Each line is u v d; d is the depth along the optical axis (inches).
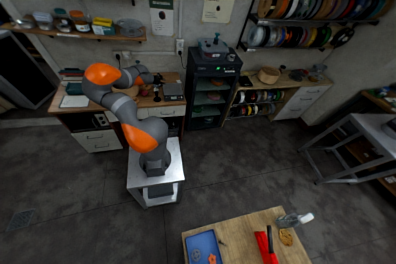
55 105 53.41
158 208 68.15
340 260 66.66
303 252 35.85
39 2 48.28
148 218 65.44
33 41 54.73
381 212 81.51
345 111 100.50
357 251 69.60
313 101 99.25
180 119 79.63
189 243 33.67
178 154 48.18
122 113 31.97
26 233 58.88
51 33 46.40
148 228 63.40
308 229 71.49
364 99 92.79
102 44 59.59
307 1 57.55
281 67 85.09
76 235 59.68
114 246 58.96
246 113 97.77
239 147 93.39
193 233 34.92
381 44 72.16
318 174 83.35
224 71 64.50
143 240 60.96
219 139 94.99
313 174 89.01
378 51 73.05
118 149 82.29
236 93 77.61
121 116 32.02
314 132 109.62
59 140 81.13
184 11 56.90
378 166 88.85
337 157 93.26
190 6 56.14
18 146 76.97
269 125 107.92
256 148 94.62
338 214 77.56
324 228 72.80
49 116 88.98
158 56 68.06
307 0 57.54
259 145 96.30
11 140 78.34
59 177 70.71
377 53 73.36
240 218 38.03
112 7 51.82
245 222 37.66
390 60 70.12
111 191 69.78
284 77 85.70
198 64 59.03
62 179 70.36
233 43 71.16
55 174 71.27
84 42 57.94
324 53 89.21
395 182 80.40
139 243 60.29
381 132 64.26
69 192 67.65
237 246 34.62
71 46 58.17
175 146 49.74
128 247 59.24
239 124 104.69
